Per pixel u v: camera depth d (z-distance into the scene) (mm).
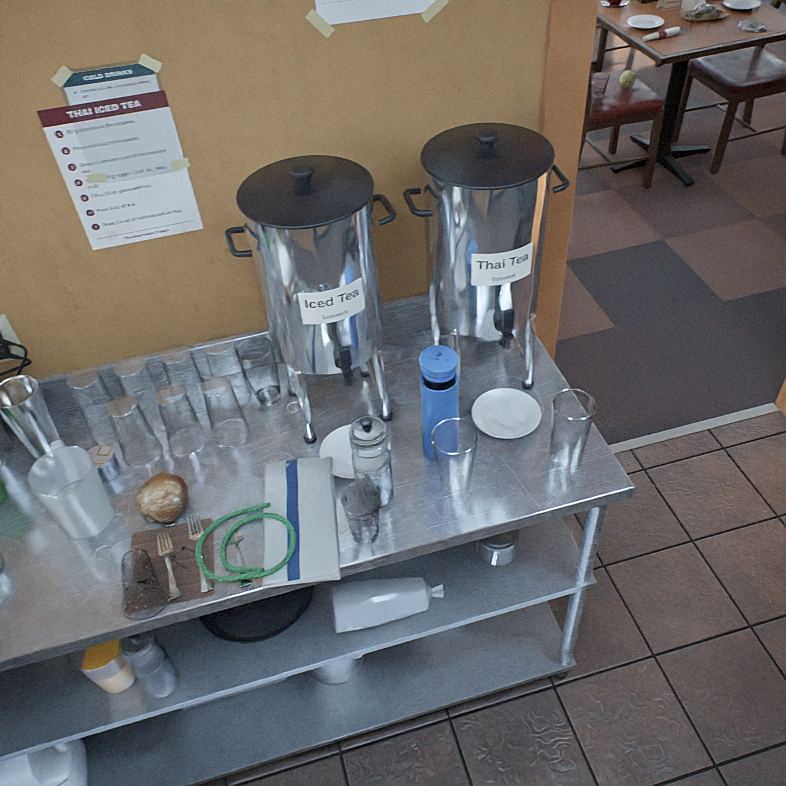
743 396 2828
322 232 1223
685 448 2669
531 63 1462
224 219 1509
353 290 1329
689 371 2939
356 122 1446
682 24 3479
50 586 1382
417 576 1780
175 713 2009
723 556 2355
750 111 4214
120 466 1577
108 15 1214
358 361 1443
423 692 2007
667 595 2273
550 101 1508
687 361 2979
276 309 1360
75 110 1295
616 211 3769
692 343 3051
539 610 2154
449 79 1439
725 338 3060
